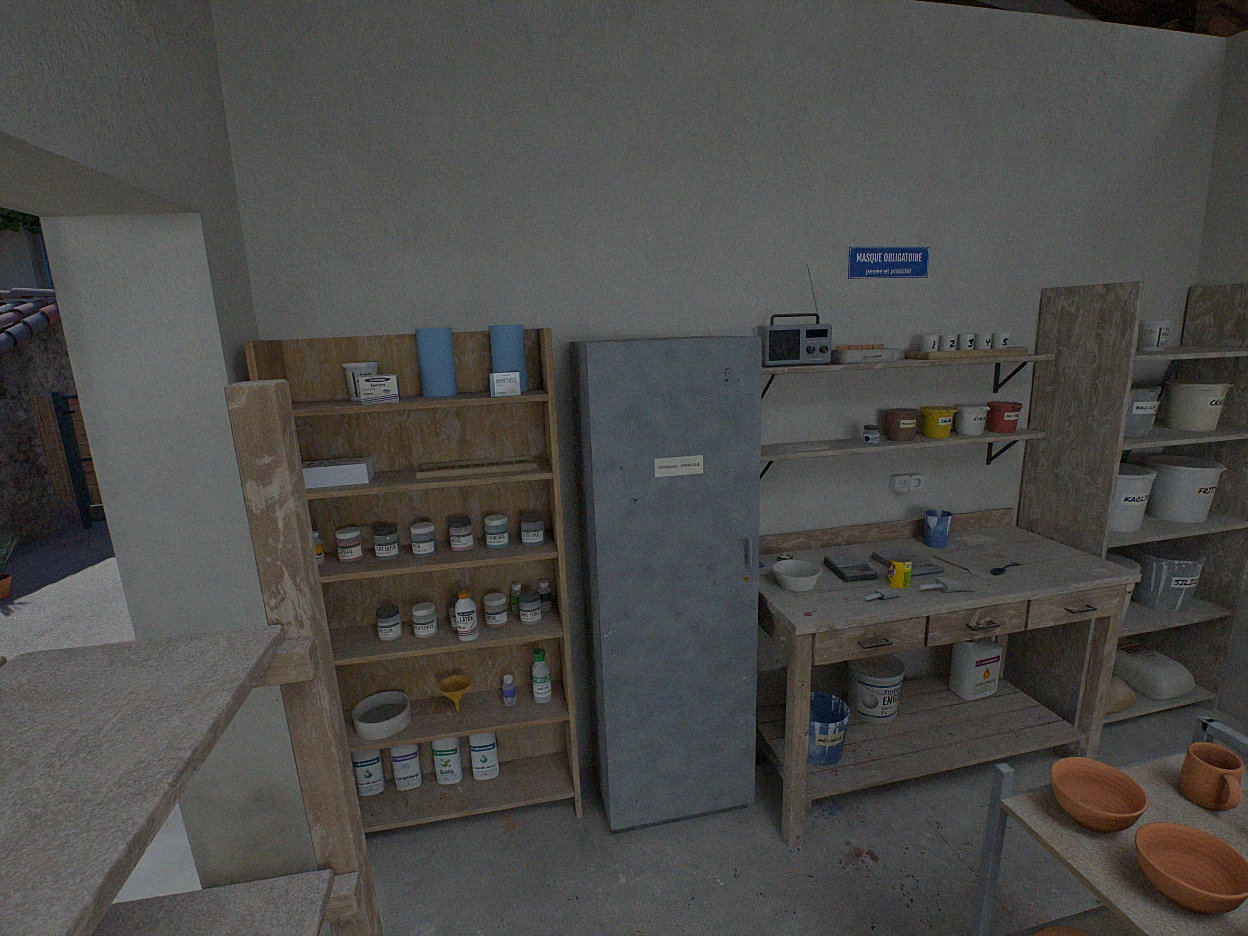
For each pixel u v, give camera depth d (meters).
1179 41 2.445
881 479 2.595
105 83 1.233
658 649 2.060
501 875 2.083
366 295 2.033
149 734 0.433
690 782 2.207
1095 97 2.420
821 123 2.218
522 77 1.986
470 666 2.370
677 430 1.907
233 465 1.785
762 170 2.212
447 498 2.212
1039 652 2.709
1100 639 2.278
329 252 1.982
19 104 0.987
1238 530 2.589
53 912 0.292
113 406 1.686
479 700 2.334
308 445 2.075
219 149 1.781
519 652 2.399
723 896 1.973
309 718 0.637
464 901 1.988
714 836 2.215
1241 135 2.479
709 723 2.168
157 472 1.746
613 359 1.818
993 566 2.302
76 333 1.629
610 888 2.019
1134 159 2.519
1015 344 2.590
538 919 1.917
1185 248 2.669
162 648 0.560
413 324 2.083
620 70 2.042
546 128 2.035
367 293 2.032
